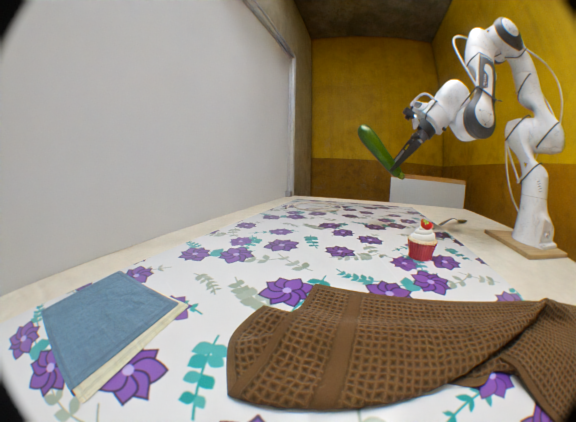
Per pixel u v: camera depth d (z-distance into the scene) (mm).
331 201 1128
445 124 412
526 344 63
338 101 2491
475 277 238
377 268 320
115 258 286
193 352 139
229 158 726
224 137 681
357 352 134
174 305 196
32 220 112
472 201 1421
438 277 264
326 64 2433
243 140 803
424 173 2274
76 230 218
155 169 420
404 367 109
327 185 2744
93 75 192
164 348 133
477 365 86
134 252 330
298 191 2252
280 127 1158
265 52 866
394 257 361
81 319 111
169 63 383
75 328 94
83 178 230
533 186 266
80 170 220
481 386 68
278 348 142
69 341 74
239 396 97
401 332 143
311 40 2417
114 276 220
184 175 522
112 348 102
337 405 91
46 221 146
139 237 383
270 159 1069
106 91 238
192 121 520
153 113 382
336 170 2669
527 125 254
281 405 93
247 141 834
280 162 1203
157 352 125
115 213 316
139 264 283
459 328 126
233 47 624
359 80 2338
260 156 959
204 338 160
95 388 54
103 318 132
